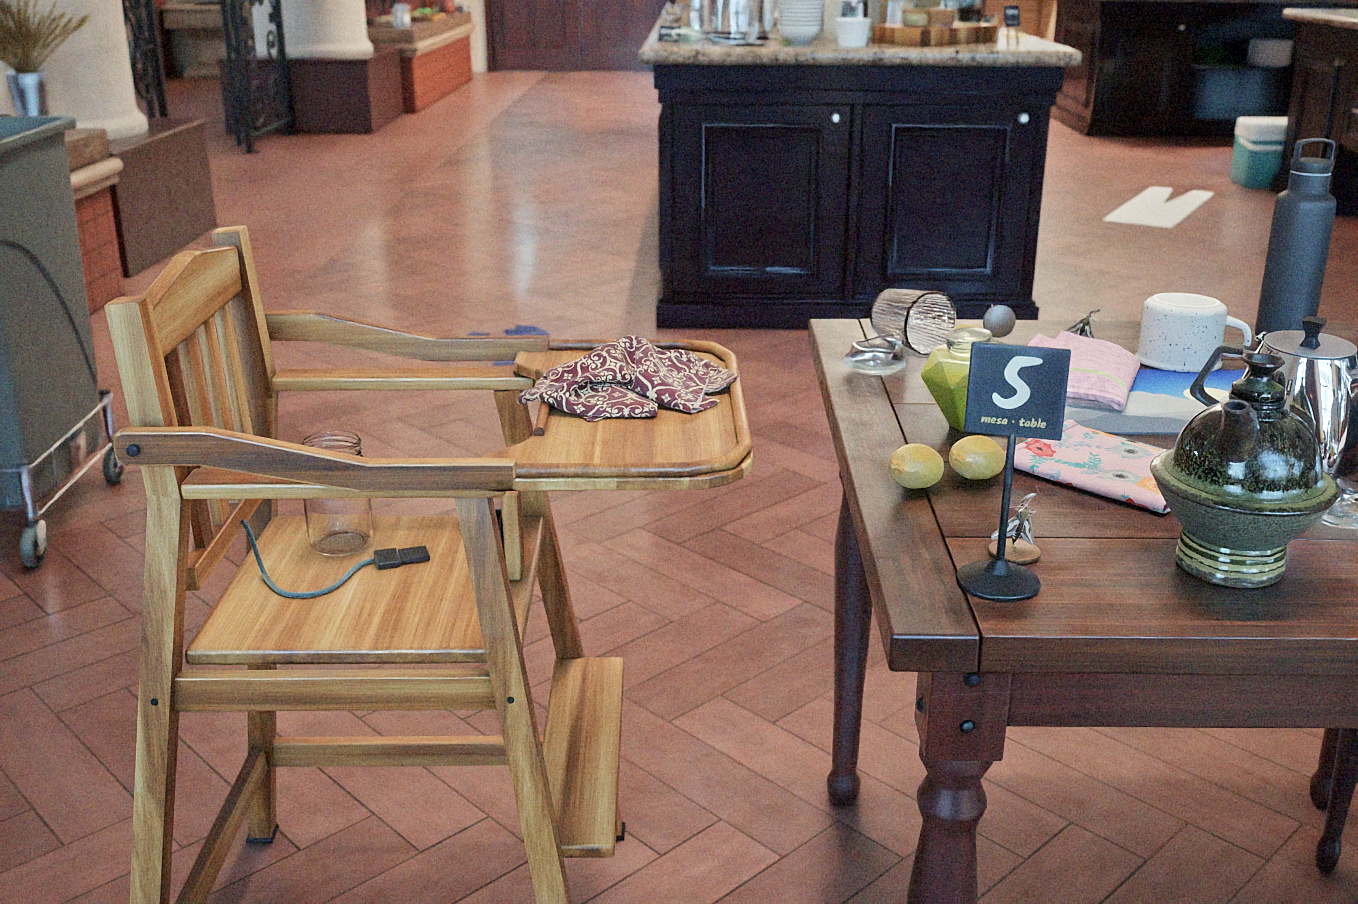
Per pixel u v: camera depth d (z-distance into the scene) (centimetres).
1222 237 589.7
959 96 421.6
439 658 137.7
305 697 136.4
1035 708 110.4
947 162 430.3
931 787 114.3
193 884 159.7
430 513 306.9
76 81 514.9
